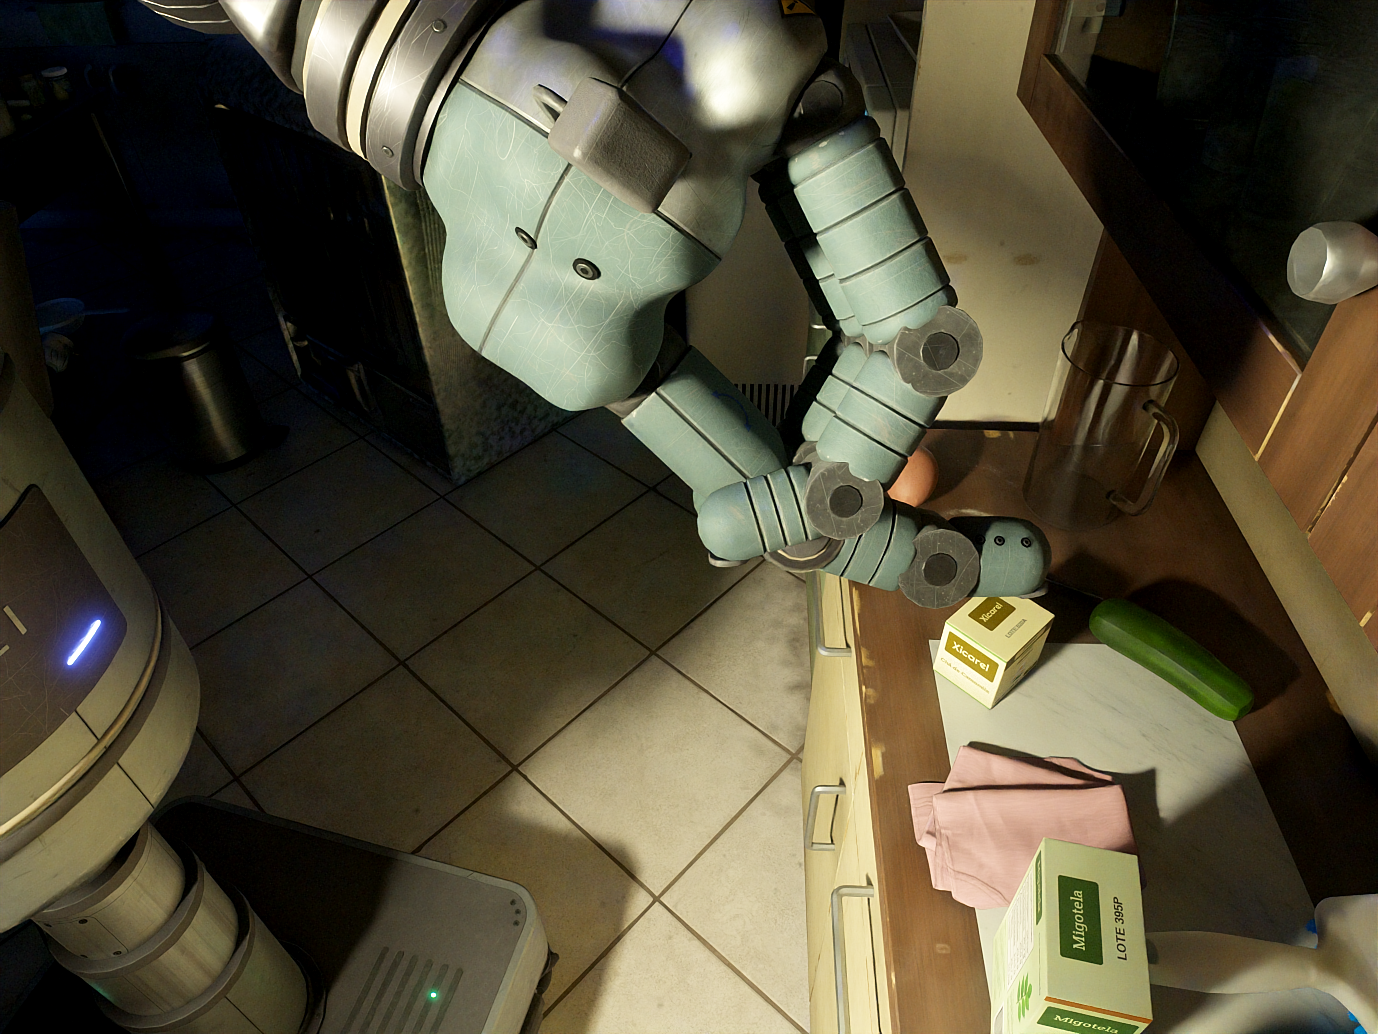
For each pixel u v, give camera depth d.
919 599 0.333
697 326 2.136
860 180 0.259
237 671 1.911
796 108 0.254
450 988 1.164
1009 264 1.008
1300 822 0.701
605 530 2.220
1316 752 0.748
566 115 0.194
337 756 1.754
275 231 2.230
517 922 1.229
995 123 0.905
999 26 0.844
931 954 0.634
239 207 2.284
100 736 0.625
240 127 2.057
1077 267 1.006
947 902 0.661
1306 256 0.336
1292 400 0.392
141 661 0.668
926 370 0.275
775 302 2.082
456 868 1.289
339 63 0.259
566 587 2.080
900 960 0.631
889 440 0.281
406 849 1.609
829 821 1.115
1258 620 0.856
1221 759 0.744
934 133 0.916
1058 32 0.728
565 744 1.768
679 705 1.833
